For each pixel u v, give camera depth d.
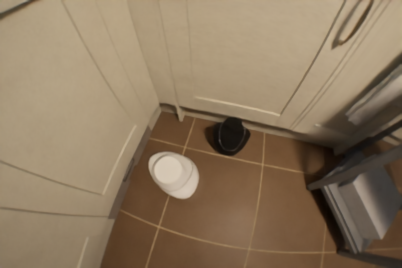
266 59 0.419
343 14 0.202
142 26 0.409
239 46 0.411
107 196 0.477
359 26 0.185
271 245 0.526
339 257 0.423
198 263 0.507
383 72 0.252
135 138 0.625
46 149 0.233
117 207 0.611
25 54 0.145
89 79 0.323
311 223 0.552
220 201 0.658
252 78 0.504
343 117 0.481
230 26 0.361
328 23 0.244
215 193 0.679
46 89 0.210
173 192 0.482
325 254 0.451
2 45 0.104
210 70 0.529
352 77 0.323
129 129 0.577
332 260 0.424
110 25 0.316
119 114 0.493
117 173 0.529
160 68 0.569
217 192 0.681
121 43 0.388
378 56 0.229
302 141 0.802
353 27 0.212
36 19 0.138
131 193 0.681
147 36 0.443
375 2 0.142
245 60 0.449
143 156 0.789
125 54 0.425
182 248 0.545
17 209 0.156
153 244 0.554
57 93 0.240
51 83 0.218
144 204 0.654
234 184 0.698
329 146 0.750
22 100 0.163
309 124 0.593
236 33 0.375
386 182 0.380
